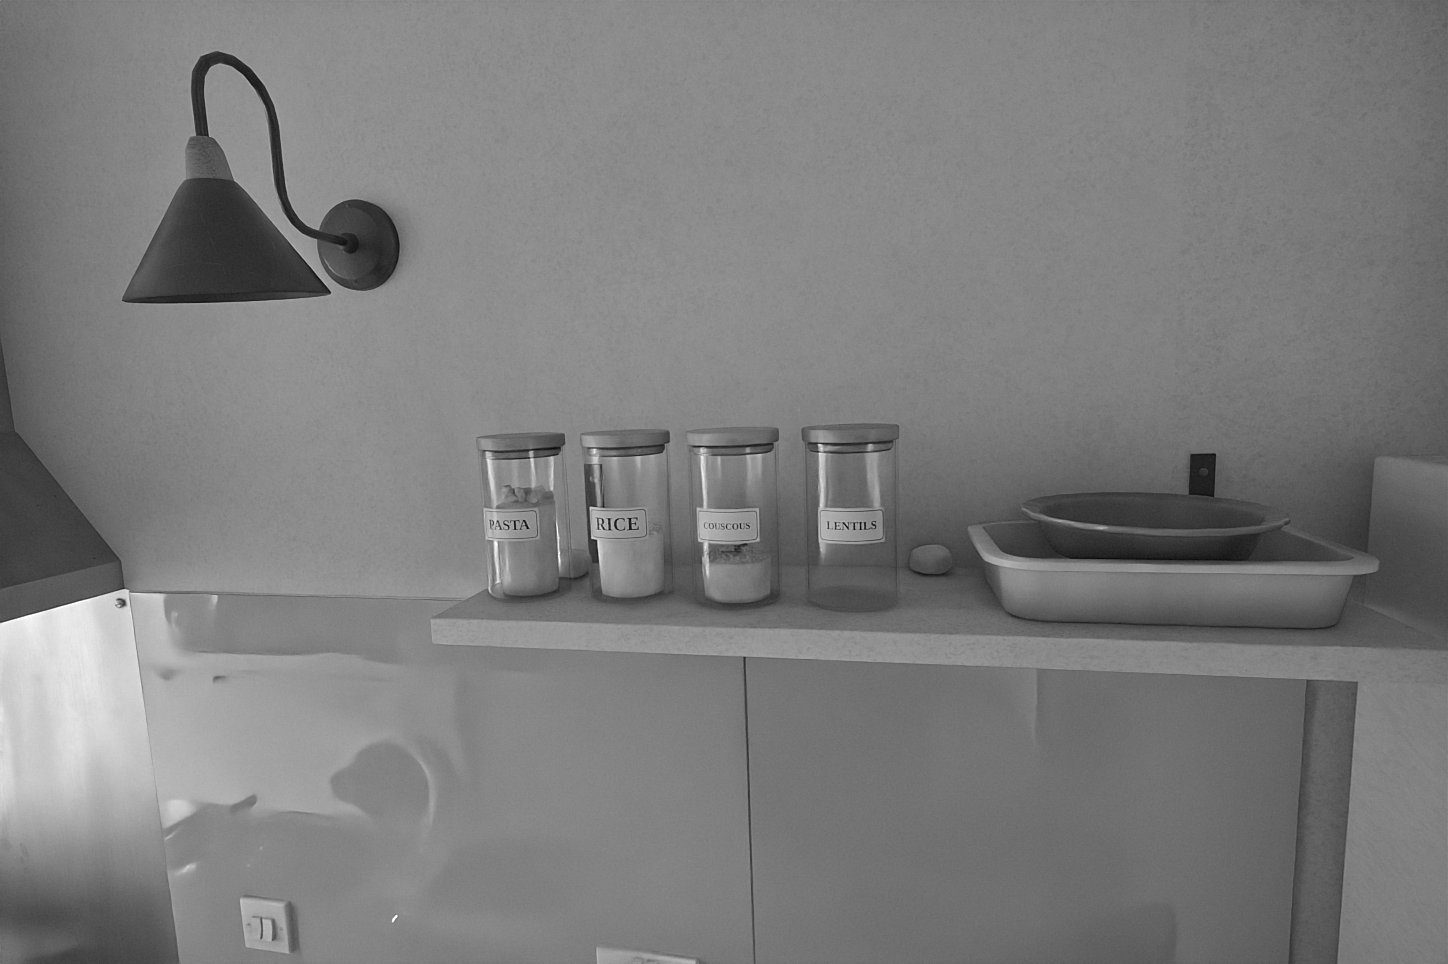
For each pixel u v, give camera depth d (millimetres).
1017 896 916
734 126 875
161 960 1244
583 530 982
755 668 951
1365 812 757
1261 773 839
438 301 984
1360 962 768
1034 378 841
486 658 1033
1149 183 792
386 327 1006
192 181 747
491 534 799
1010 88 808
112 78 1047
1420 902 682
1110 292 813
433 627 763
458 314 981
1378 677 585
